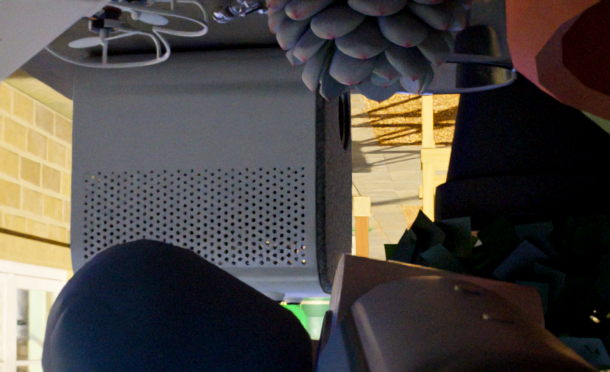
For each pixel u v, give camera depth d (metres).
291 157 0.749
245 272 0.753
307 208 0.744
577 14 0.127
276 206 0.747
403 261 0.716
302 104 0.751
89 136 0.773
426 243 0.710
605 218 0.665
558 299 0.651
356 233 10.252
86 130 0.774
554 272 0.657
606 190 0.694
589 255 0.665
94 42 0.582
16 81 5.489
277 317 0.125
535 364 0.062
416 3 0.345
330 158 0.769
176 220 0.758
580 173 0.691
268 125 0.753
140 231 0.761
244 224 0.750
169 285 0.117
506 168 0.705
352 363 0.085
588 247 0.664
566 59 0.157
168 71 0.772
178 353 0.115
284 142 0.750
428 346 0.073
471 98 0.737
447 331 0.076
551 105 0.707
